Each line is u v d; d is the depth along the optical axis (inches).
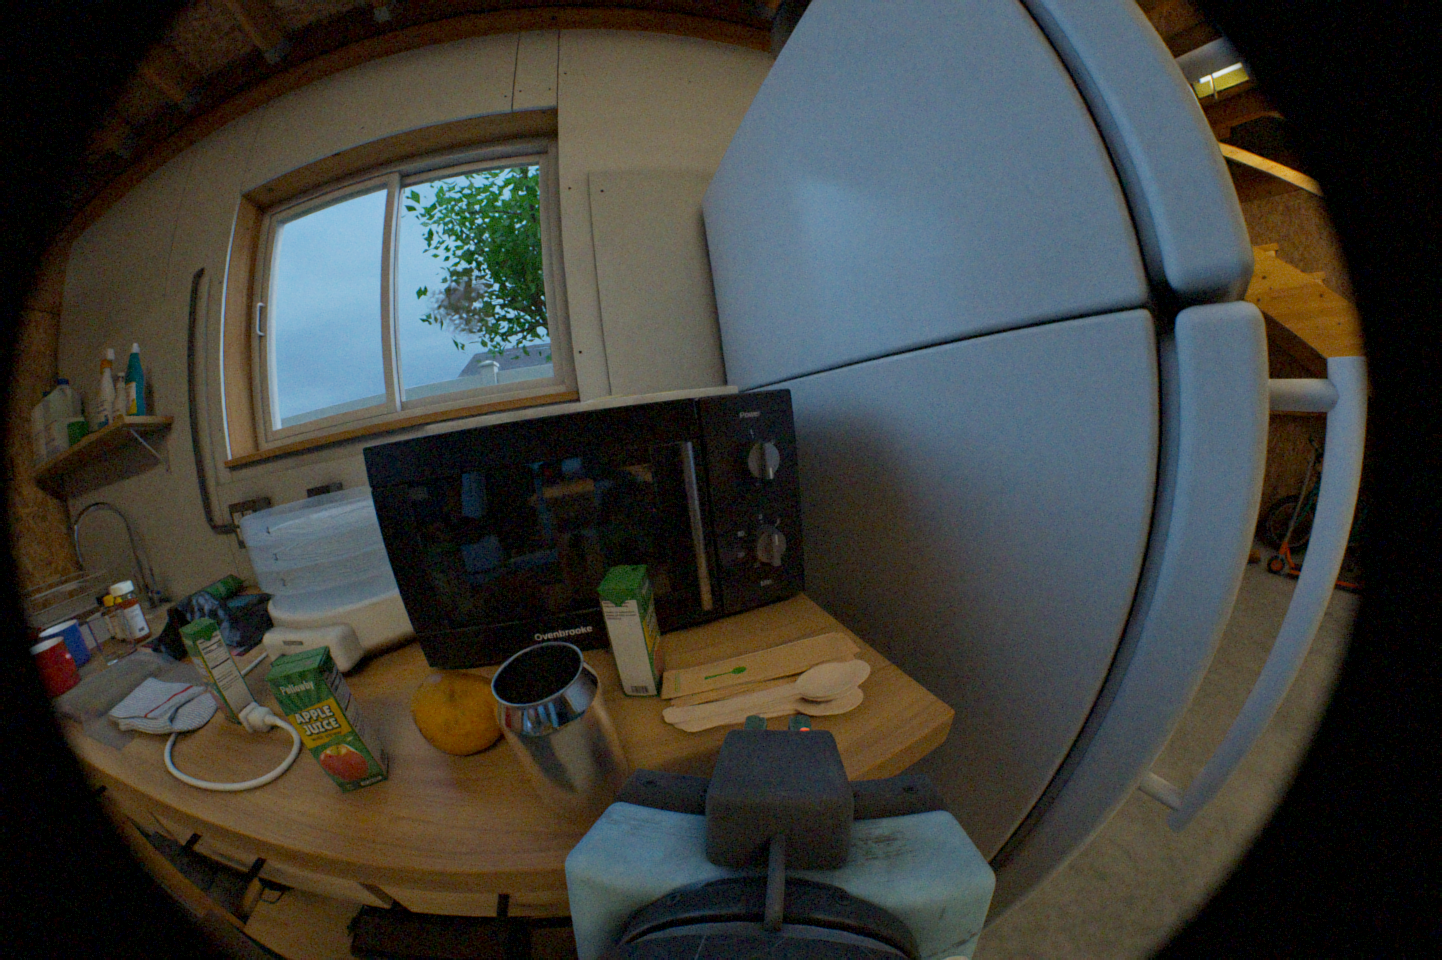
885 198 9.85
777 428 14.33
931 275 9.18
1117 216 3.48
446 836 4.89
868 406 13.54
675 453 13.29
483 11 18.60
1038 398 6.75
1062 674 5.93
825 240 13.67
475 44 19.65
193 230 12.69
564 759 5.64
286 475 20.48
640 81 25.26
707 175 27.91
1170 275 2.89
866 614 15.20
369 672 11.14
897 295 10.79
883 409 12.73
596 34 22.96
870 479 14.10
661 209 27.25
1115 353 4.54
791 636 13.08
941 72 5.59
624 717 9.76
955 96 5.69
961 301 8.41
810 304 15.95
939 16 4.39
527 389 31.72
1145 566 4.31
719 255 25.38
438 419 24.12
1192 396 2.99
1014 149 5.04
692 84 26.64
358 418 26.32
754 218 19.04
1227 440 2.33
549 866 4.66
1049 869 3.81
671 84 26.10
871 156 9.65
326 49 13.15
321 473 21.64
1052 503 6.66
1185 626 2.94
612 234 26.45
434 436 10.90
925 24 4.94
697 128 27.49
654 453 13.08
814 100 10.97
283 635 9.02
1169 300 4.20
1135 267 3.54
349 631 10.76
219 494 17.80
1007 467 7.97
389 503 10.59
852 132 9.95
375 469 10.34
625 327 27.63
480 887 4.17
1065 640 6.03
